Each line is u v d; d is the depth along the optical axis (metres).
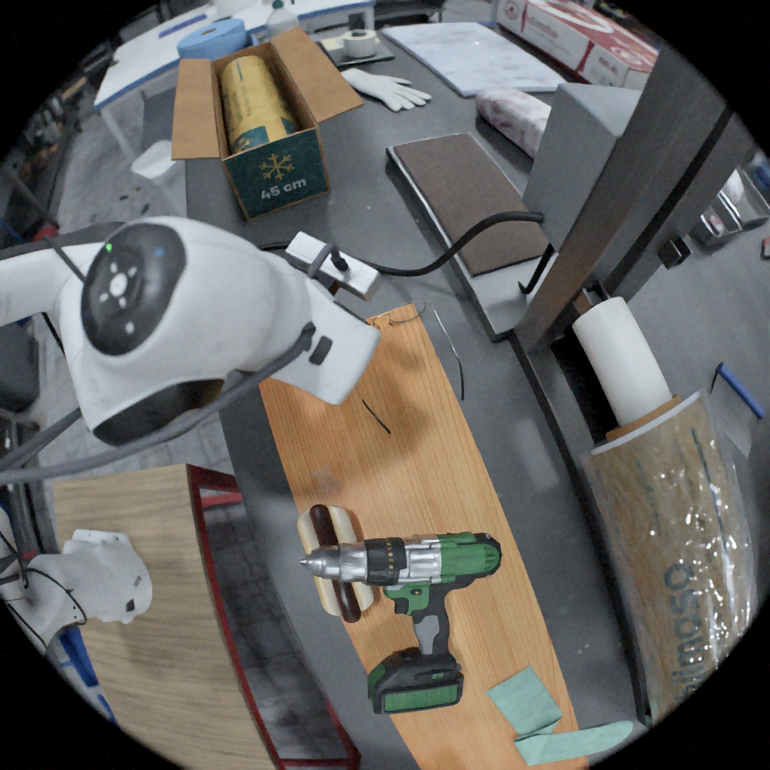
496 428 0.504
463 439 0.501
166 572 0.554
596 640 0.402
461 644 0.417
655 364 0.303
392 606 0.438
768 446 0.464
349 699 0.394
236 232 0.617
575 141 0.246
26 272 0.172
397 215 0.613
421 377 0.528
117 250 0.156
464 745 0.358
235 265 0.191
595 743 0.328
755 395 0.496
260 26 1.100
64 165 2.093
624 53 0.612
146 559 0.560
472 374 0.527
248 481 0.492
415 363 0.534
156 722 0.440
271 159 0.518
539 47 0.819
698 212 0.256
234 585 1.205
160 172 1.309
